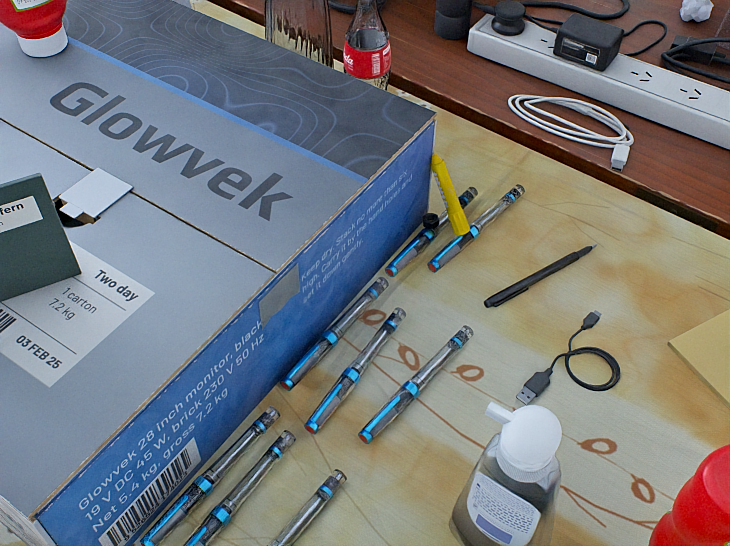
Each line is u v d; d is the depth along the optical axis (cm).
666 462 64.5
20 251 55.3
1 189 51.2
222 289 58.6
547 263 78.4
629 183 85.6
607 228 81.5
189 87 74.5
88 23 81.3
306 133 70.2
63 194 64.7
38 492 48.2
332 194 65.2
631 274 77.6
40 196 52.9
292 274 62.1
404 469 64.0
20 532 56.2
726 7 107.5
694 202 82.8
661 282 76.9
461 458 64.6
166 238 61.9
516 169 87.1
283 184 66.0
